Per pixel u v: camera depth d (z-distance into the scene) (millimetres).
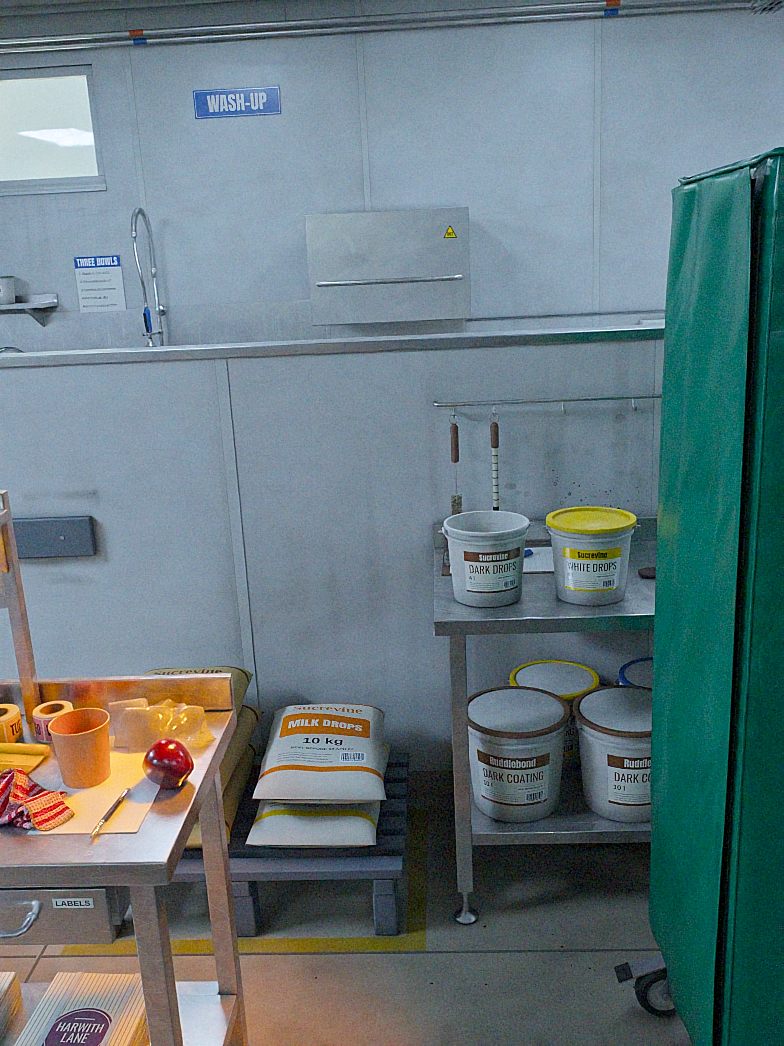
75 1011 1854
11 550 1750
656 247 5202
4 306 5194
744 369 1332
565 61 4978
